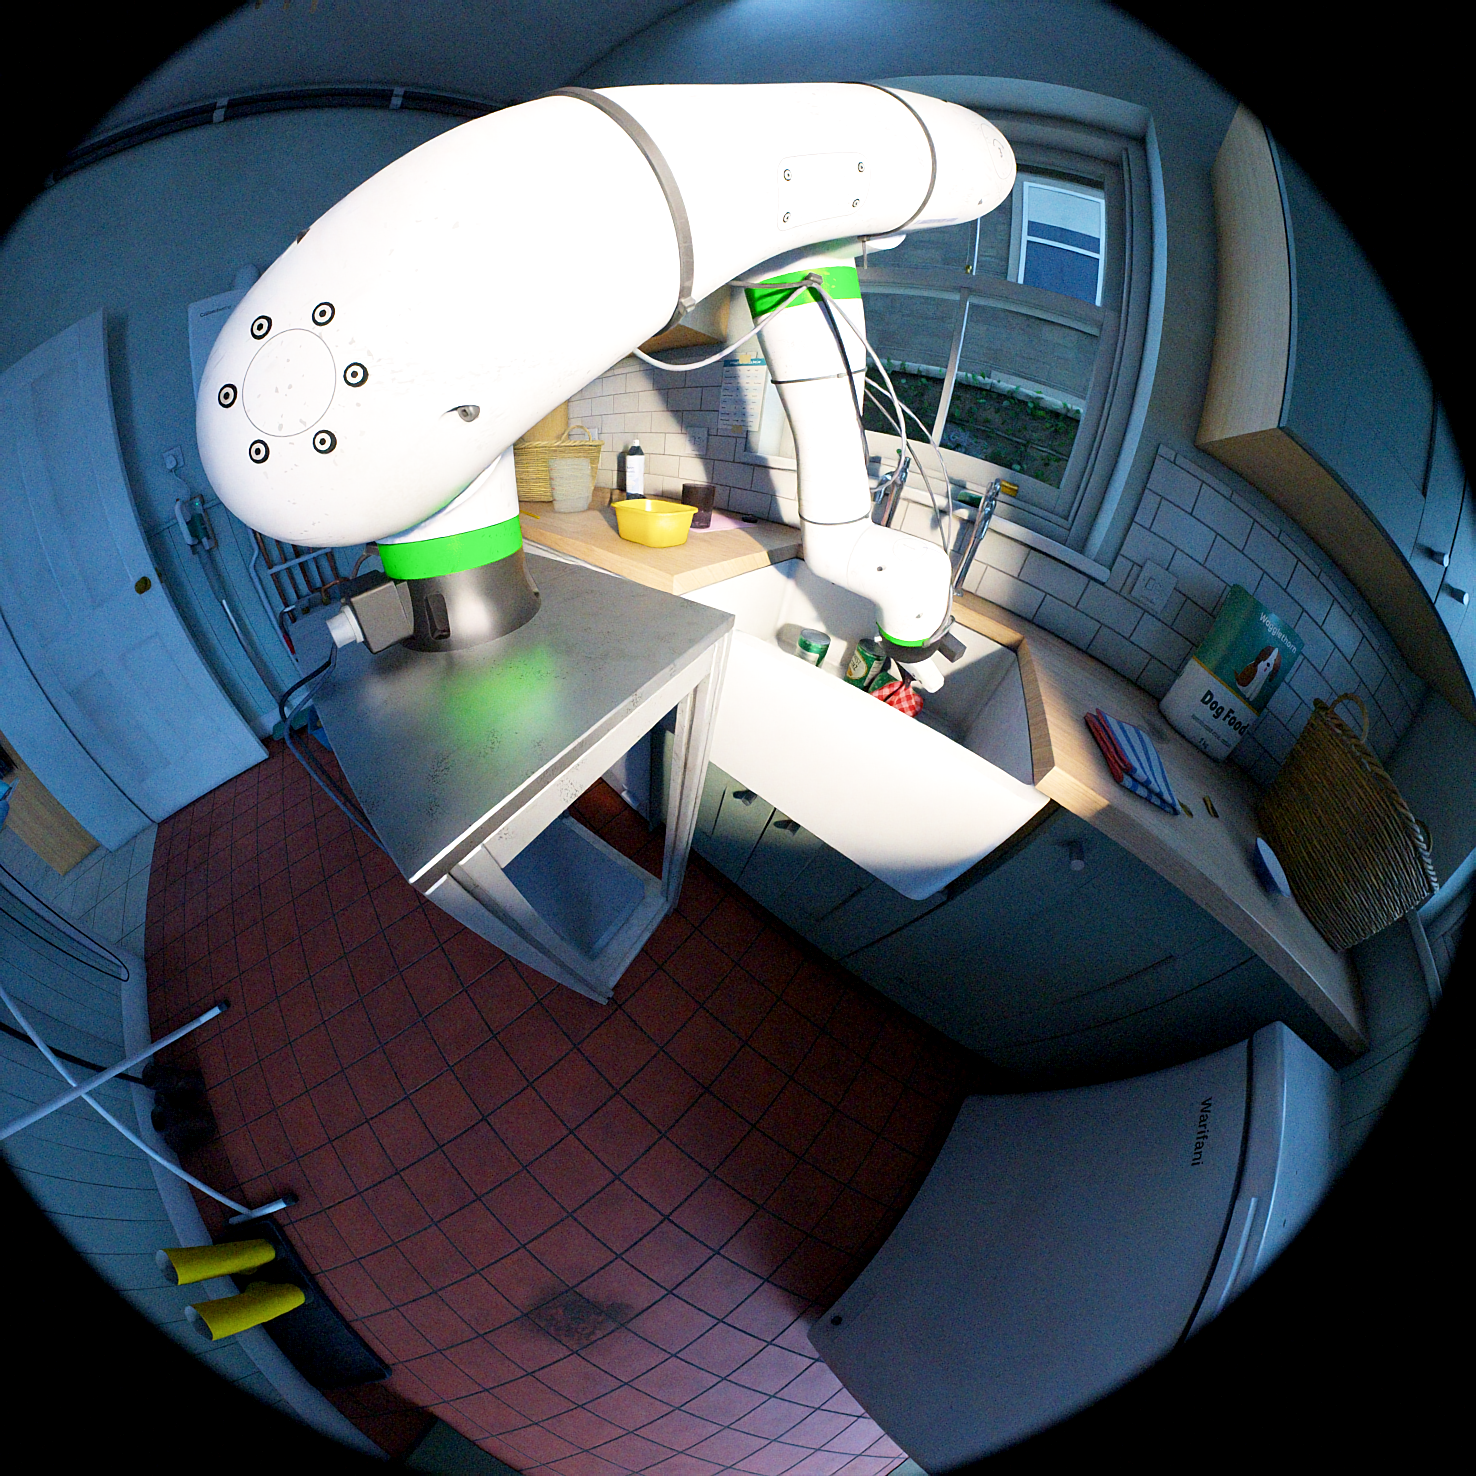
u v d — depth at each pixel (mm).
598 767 241
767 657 429
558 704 227
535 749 195
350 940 694
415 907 830
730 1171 409
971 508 573
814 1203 322
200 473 546
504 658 265
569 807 1191
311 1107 296
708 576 577
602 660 271
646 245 63
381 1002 595
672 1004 737
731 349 224
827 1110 512
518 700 227
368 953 685
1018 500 585
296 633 283
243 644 938
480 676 245
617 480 1295
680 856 643
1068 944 291
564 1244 230
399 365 58
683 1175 401
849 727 387
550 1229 257
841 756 412
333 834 939
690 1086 577
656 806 1002
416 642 260
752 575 690
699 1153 446
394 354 54
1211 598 249
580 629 308
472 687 234
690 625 327
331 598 1256
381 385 59
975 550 571
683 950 853
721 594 638
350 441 64
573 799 228
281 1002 472
